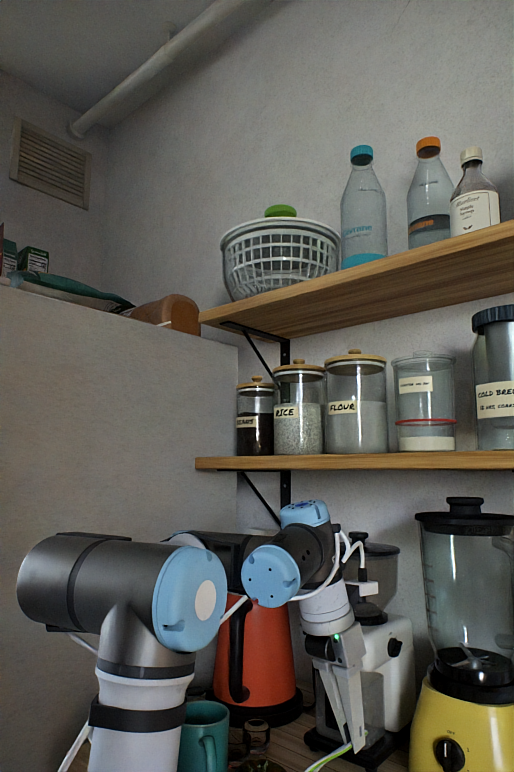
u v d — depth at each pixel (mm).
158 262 1661
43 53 1622
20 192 1694
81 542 446
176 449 1123
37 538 883
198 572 390
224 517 1208
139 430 1057
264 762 693
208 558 408
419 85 1100
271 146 1378
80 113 1891
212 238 1496
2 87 1684
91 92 1788
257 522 1258
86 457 964
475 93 1015
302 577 568
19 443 876
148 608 374
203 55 1626
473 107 1014
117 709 365
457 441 959
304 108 1314
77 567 419
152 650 373
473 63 1025
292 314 1058
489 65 1002
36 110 1764
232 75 1522
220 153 1517
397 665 831
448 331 995
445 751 659
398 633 842
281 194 1333
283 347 1261
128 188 1836
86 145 1897
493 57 999
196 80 1639
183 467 1132
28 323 908
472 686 689
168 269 1621
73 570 419
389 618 874
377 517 1048
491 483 911
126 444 1031
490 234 723
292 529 622
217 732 700
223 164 1502
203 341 1213
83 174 1864
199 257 1525
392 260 822
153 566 389
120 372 1037
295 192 1301
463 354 970
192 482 1147
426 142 950
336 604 641
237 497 1311
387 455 788
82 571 414
